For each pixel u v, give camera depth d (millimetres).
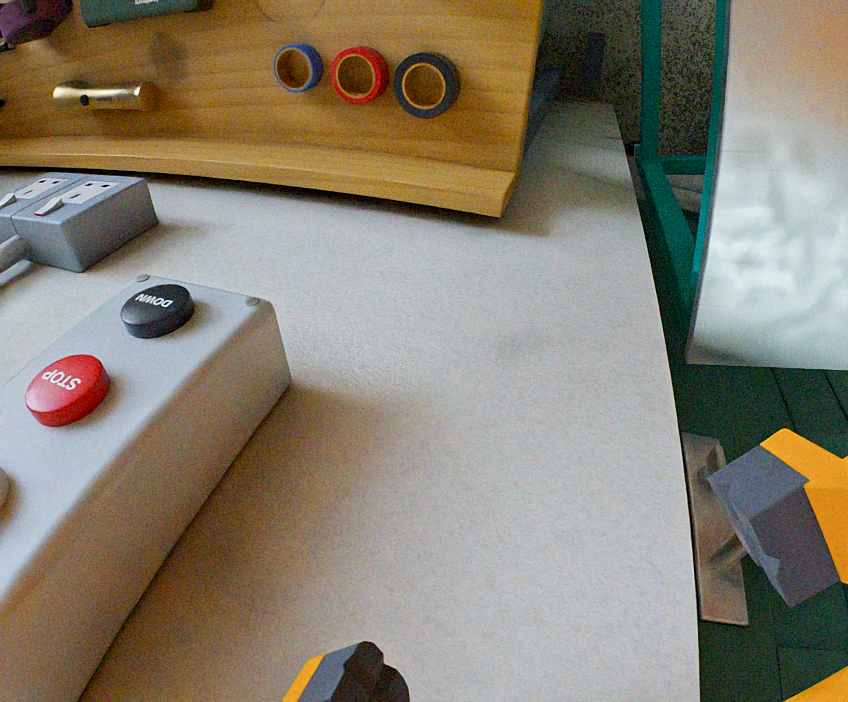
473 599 144
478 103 356
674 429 211
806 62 241
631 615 142
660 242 608
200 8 320
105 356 144
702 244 370
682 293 456
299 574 144
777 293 353
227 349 157
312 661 79
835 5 212
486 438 198
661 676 126
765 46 244
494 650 131
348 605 138
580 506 175
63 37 376
